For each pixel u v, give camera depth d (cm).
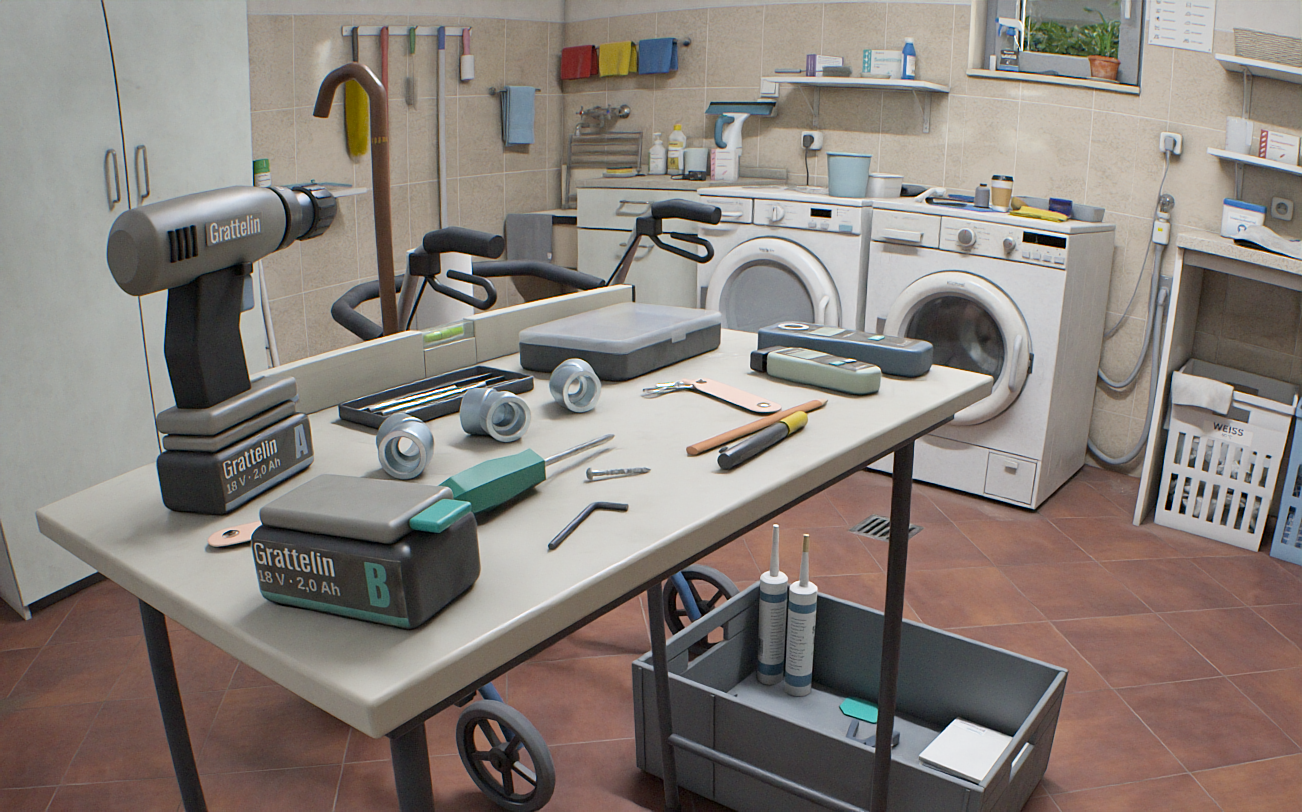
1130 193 280.7
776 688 187.7
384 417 77.6
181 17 183.9
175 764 77.1
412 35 293.8
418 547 47.4
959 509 284.0
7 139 162.8
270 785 159.1
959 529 270.7
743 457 71.9
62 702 176.3
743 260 294.5
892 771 138.7
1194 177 267.1
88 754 161.7
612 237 333.0
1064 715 190.3
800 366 93.2
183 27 185.4
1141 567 255.5
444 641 48.1
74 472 206.7
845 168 268.9
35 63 162.0
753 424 79.4
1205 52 245.1
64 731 167.4
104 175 184.6
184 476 60.7
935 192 282.6
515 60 342.5
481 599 52.2
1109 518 285.8
